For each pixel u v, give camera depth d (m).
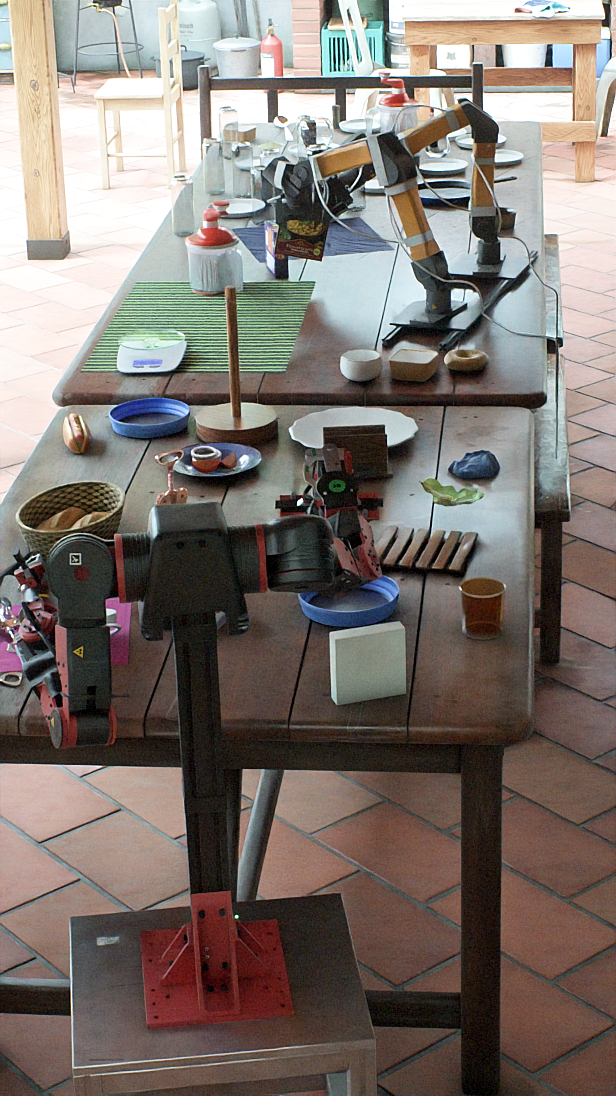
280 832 4.538
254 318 5.344
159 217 9.522
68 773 4.812
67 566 2.911
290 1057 3.076
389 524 4.106
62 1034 3.889
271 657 3.580
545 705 5.043
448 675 3.498
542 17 9.595
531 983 3.994
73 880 4.384
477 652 3.574
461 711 3.378
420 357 4.918
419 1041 3.838
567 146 10.633
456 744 3.436
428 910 4.245
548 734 4.908
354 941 4.145
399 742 3.358
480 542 4.010
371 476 4.333
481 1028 3.626
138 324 5.323
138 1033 3.109
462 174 6.740
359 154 5.168
